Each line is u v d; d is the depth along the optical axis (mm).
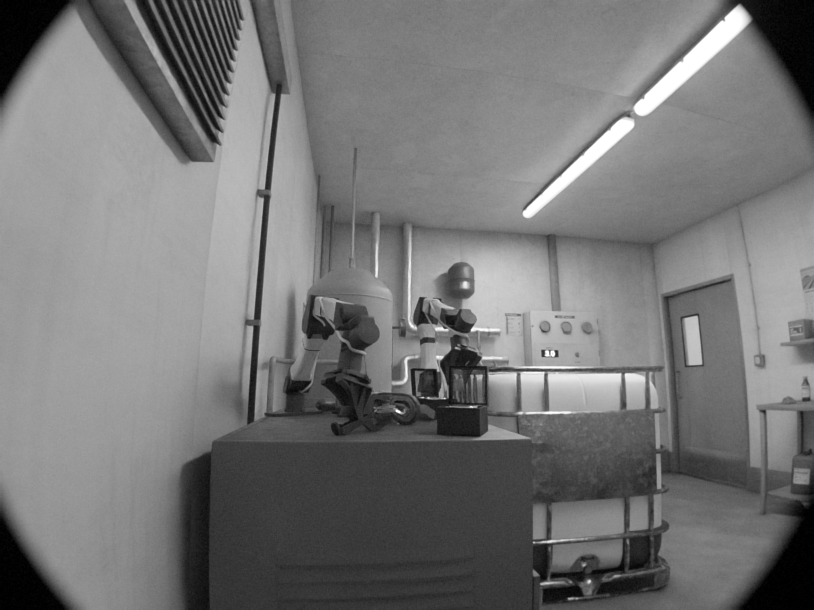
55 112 364
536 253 4531
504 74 2109
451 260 4370
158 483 647
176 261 719
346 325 953
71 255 420
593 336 4230
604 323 4497
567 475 1872
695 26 1638
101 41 421
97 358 478
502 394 1994
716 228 3814
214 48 682
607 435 1916
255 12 1084
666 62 1911
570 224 4247
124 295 543
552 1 1622
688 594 1691
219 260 970
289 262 2096
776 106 2081
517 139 2728
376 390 2020
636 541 1855
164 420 679
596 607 1707
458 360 1258
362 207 3880
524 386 1996
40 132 345
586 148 2777
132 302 566
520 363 4269
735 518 2616
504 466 833
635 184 3297
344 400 925
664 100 2215
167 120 618
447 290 4301
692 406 4124
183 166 723
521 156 2944
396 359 4089
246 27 1037
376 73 2122
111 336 511
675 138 2590
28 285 351
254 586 722
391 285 4223
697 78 1993
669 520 2772
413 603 754
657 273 4692
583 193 3513
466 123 2564
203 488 871
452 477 814
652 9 1591
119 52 467
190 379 803
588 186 3377
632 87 2135
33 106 326
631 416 1938
